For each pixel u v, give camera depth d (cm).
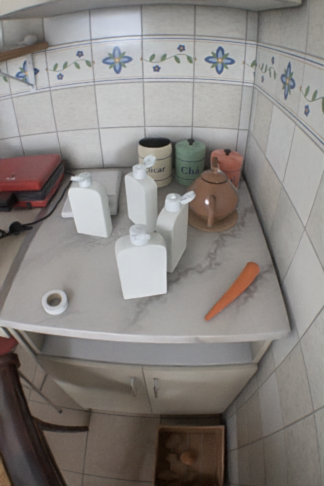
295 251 52.4
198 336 49.2
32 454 35.4
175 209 53.3
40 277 59.3
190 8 59.9
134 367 67.5
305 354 43.4
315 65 37.1
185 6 59.6
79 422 106.7
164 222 52.7
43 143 89.4
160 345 71.4
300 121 47.1
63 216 74.7
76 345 70.7
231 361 67.2
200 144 82.5
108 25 63.6
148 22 63.2
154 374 68.4
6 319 50.3
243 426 73.9
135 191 65.1
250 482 54.9
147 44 68.0
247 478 58.2
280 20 46.6
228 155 80.0
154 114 83.1
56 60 70.1
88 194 61.3
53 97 78.4
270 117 63.8
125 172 93.4
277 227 62.8
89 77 74.7
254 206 82.4
